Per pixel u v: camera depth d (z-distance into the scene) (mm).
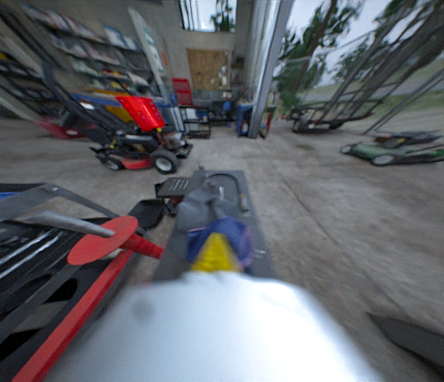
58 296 728
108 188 1562
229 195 440
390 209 1312
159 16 3836
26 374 318
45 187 464
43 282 536
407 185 1603
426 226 1189
